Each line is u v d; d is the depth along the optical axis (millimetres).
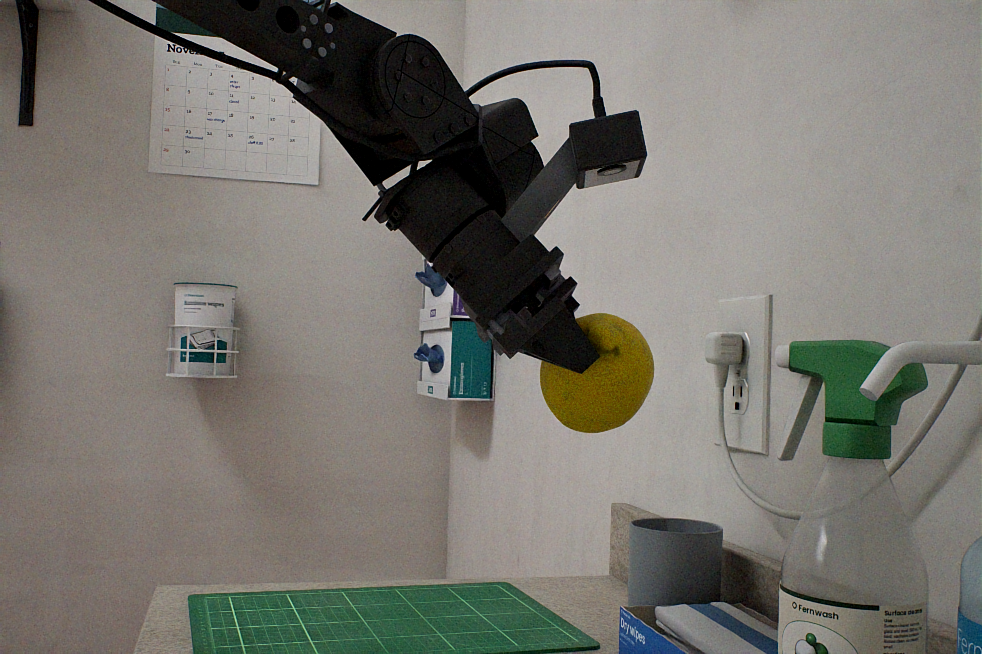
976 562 379
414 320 1851
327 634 750
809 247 720
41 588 1672
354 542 1810
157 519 1723
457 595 890
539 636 765
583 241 1193
